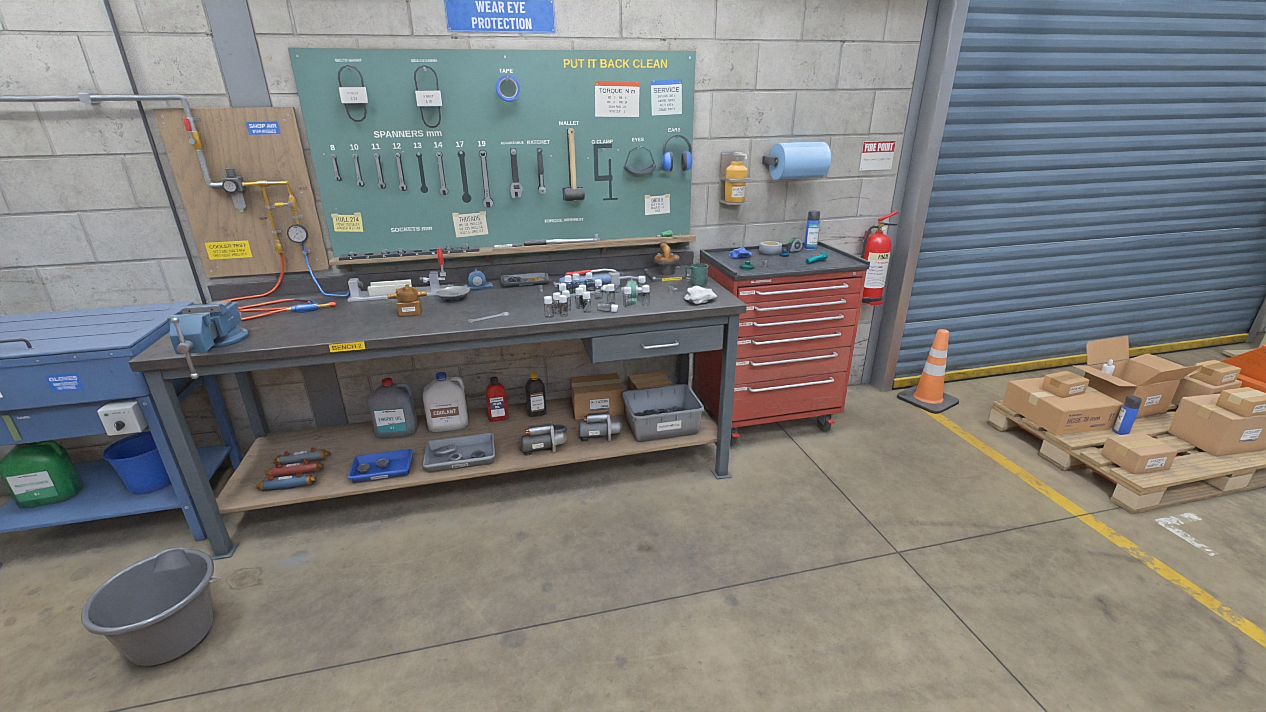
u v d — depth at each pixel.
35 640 1.969
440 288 2.638
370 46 2.351
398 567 2.260
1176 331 4.018
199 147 2.302
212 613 1.995
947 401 3.404
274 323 2.271
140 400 2.137
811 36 2.746
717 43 2.658
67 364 2.027
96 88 2.202
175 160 2.331
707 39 2.645
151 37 2.178
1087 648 1.893
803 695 1.755
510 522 2.496
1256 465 2.579
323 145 2.432
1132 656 1.864
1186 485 2.644
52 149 2.244
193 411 2.759
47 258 2.377
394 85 2.406
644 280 2.519
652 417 2.648
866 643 1.920
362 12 2.300
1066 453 2.765
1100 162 3.345
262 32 2.250
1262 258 3.945
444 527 2.471
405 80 2.408
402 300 2.295
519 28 2.445
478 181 2.632
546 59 2.501
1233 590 2.108
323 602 2.105
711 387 3.045
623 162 2.751
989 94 3.010
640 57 2.586
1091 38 3.037
